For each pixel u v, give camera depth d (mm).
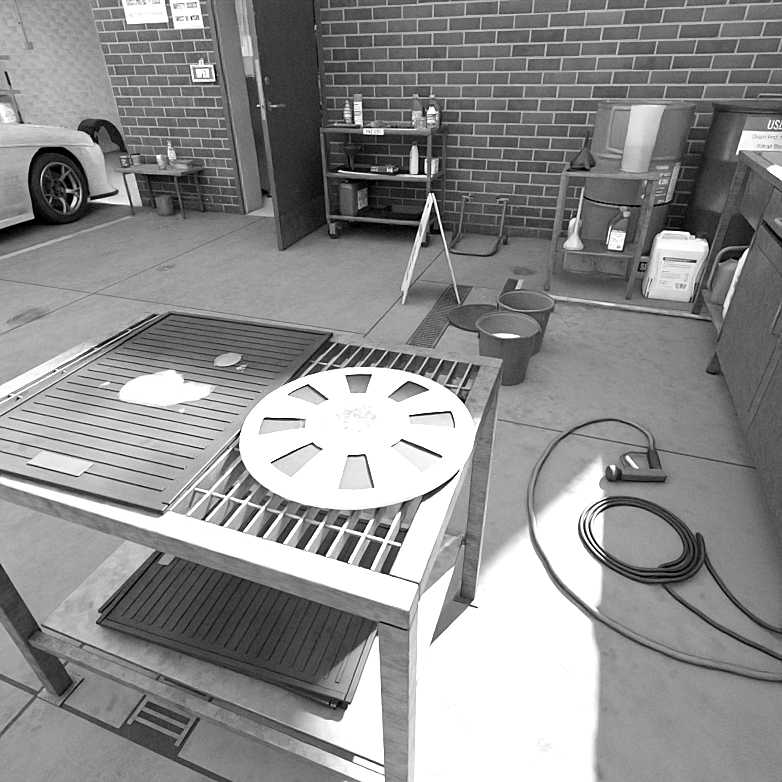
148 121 5069
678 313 2983
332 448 791
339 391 930
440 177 4392
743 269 2199
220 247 4283
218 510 718
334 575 620
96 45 8783
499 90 3925
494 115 4020
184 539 670
